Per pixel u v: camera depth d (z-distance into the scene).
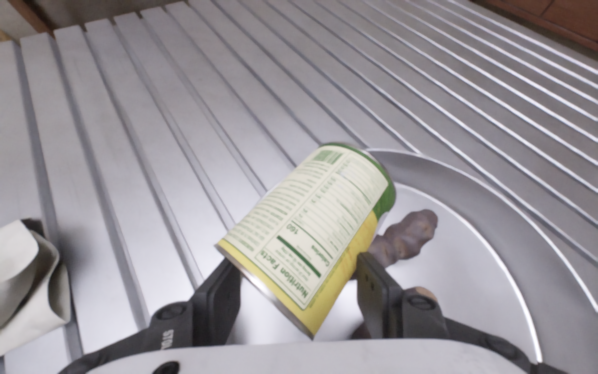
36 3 0.702
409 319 0.067
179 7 0.404
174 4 0.409
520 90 0.332
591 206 0.237
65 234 0.196
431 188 0.224
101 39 0.343
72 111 0.270
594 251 0.212
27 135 0.247
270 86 0.308
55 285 0.175
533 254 0.175
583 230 0.223
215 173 0.234
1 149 0.236
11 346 0.153
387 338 0.084
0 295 0.140
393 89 0.318
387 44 0.377
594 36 0.603
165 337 0.061
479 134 0.282
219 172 0.235
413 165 0.208
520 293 0.188
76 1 0.748
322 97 0.302
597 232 0.222
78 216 0.204
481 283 0.192
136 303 0.178
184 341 0.059
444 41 0.391
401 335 0.075
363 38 0.383
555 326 0.163
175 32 0.363
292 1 0.441
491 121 0.299
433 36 0.398
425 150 0.265
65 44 0.333
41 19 0.706
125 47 0.356
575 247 0.218
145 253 0.191
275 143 0.270
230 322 0.100
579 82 0.350
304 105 0.293
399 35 0.394
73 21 0.777
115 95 0.301
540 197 0.240
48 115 0.262
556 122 0.301
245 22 0.390
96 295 0.174
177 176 0.230
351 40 0.378
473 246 0.208
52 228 0.204
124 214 0.207
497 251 0.203
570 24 0.626
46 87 0.285
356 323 0.173
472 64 0.360
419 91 0.319
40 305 0.156
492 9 1.063
